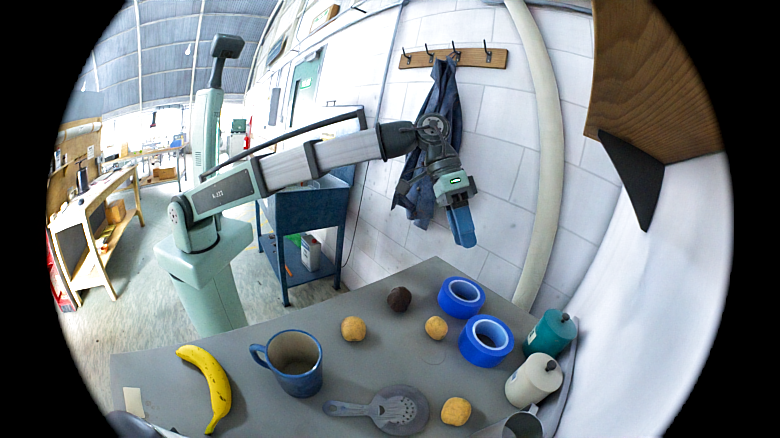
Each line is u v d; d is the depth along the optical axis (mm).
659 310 89
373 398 264
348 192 1411
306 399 240
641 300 145
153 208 1962
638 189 198
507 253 790
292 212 1184
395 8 926
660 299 95
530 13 422
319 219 1339
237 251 655
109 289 536
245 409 184
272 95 2595
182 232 424
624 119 146
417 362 348
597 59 87
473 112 792
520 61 579
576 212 565
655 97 56
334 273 1647
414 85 978
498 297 569
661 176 148
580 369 226
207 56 3848
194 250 481
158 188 2600
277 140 406
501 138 732
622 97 108
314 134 1716
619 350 142
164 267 442
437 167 367
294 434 179
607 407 84
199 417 128
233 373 230
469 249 920
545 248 601
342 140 383
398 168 1159
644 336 98
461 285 548
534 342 352
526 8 410
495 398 275
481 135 791
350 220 1580
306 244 1534
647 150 159
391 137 372
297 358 290
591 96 160
